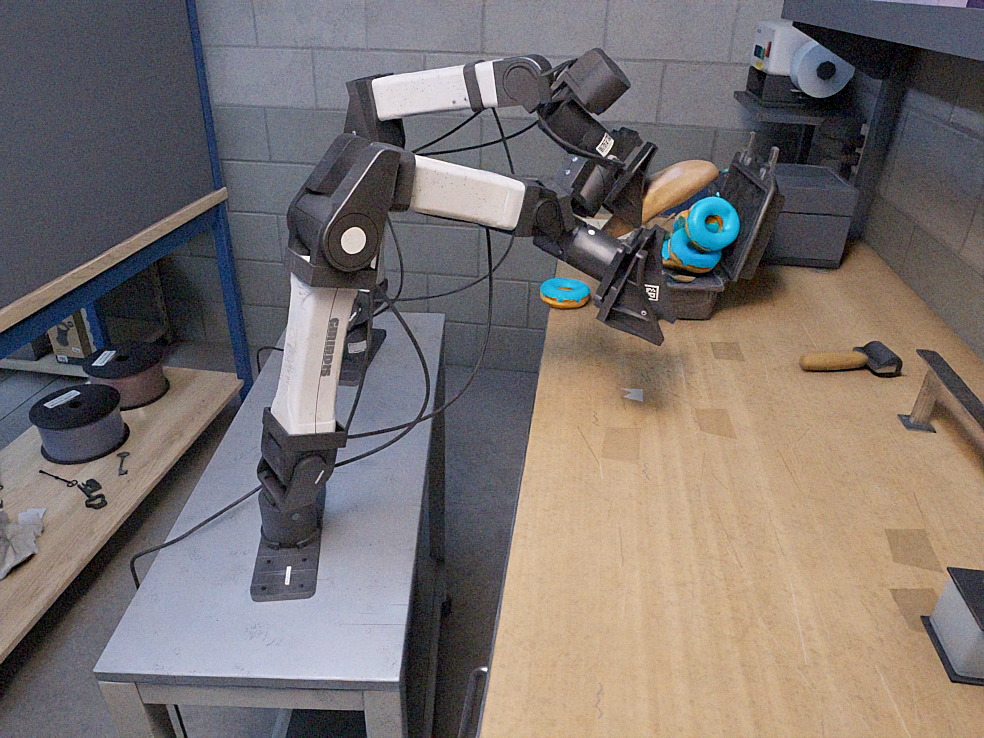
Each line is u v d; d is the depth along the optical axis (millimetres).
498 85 918
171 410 2291
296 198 714
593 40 2299
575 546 773
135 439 2145
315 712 1221
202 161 2053
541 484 867
